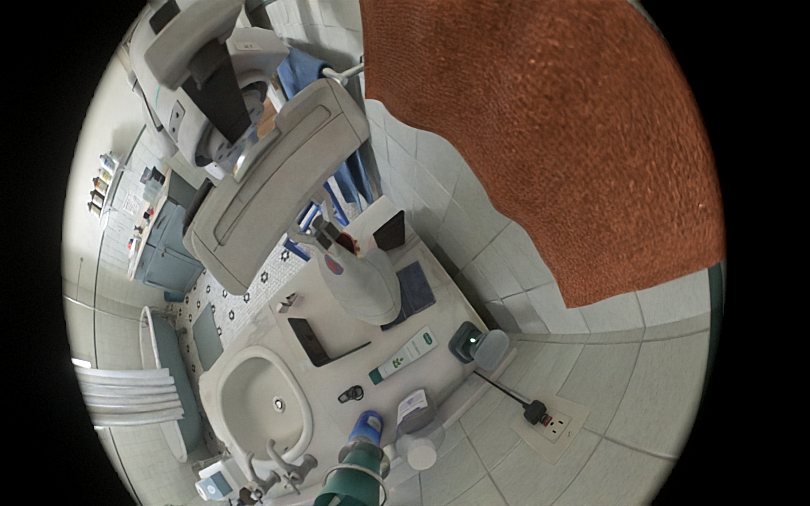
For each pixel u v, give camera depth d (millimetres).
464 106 129
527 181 108
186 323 1336
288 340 466
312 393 429
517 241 270
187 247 107
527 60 56
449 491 167
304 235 174
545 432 136
